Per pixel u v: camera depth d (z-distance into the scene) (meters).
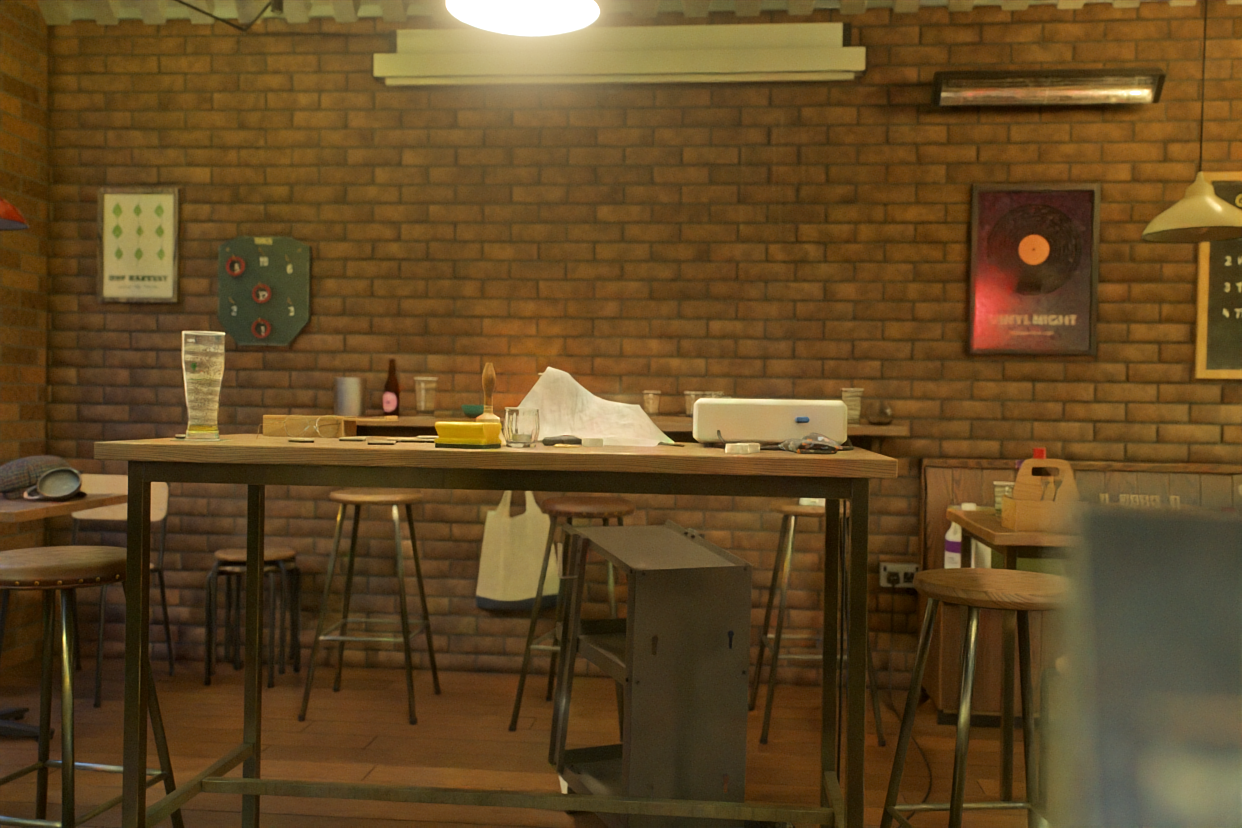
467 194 4.366
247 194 4.454
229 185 4.466
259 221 4.456
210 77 4.463
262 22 4.439
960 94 4.081
